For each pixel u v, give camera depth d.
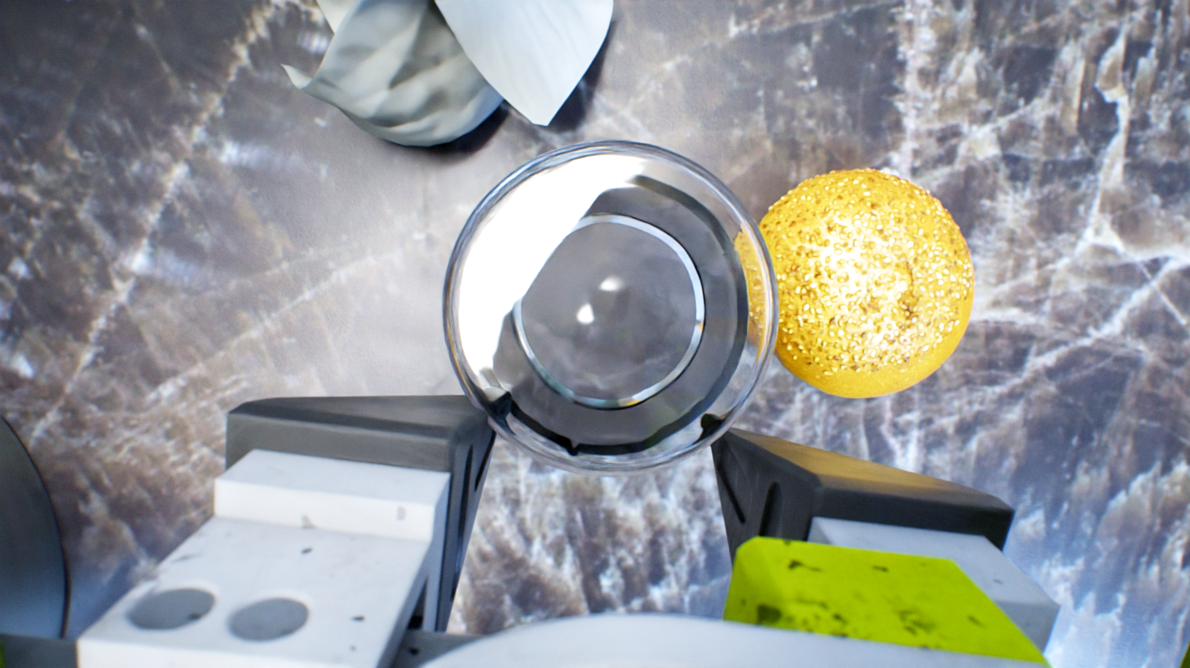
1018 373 0.233
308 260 0.223
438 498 0.071
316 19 0.221
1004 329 0.232
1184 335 0.235
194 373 0.222
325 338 0.223
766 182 0.228
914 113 0.230
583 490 0.227
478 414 0.100
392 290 0.224
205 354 0.222
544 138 0.225
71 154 0.219
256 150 0.221
